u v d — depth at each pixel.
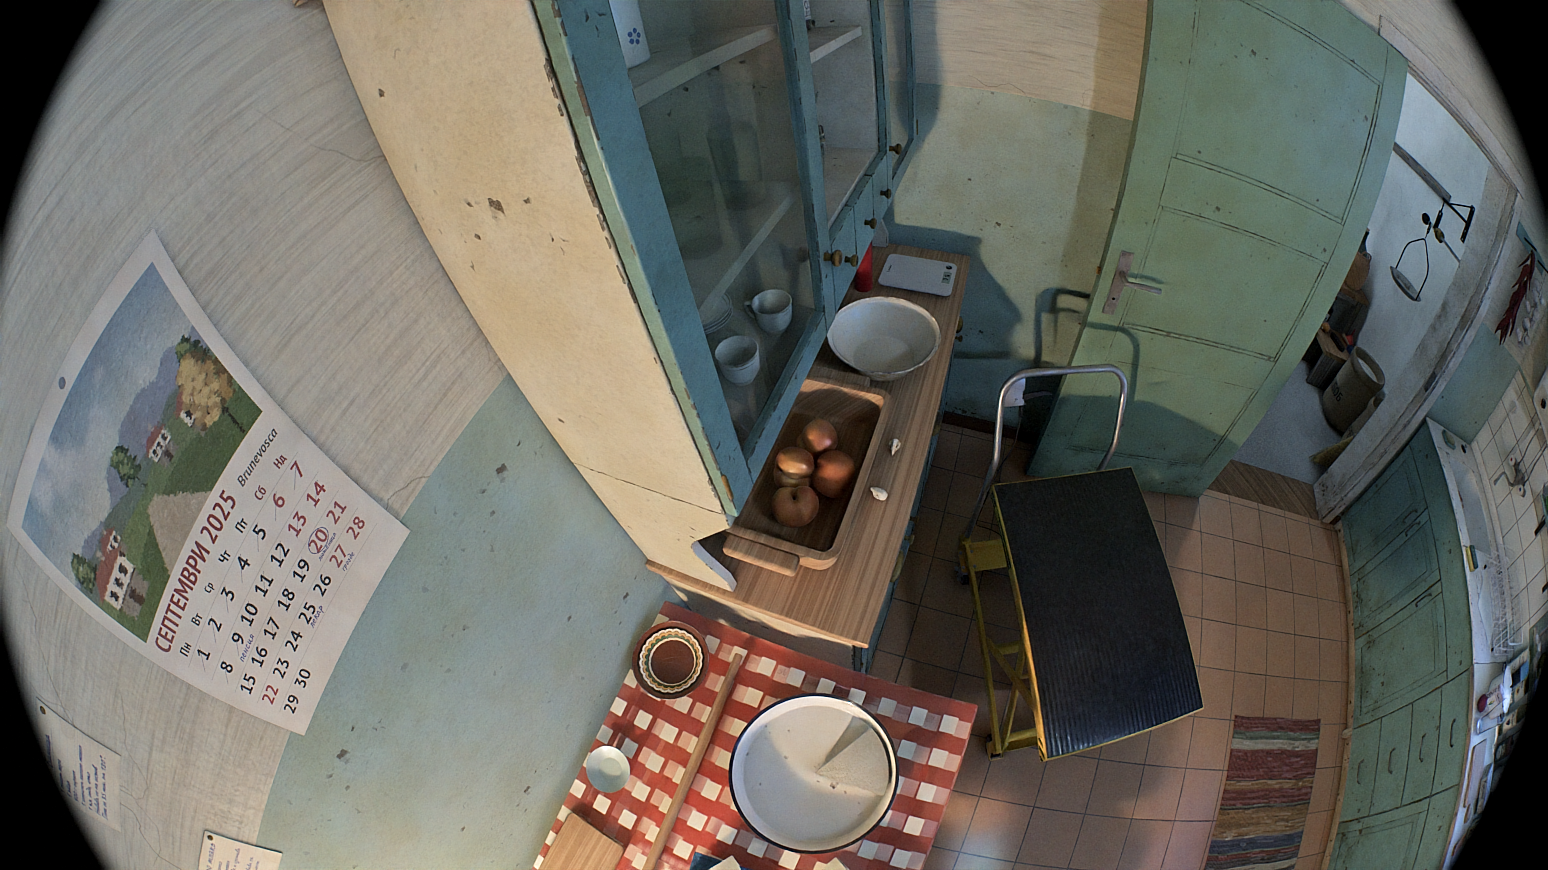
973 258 1.528
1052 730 0.862
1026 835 1.137
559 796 0.813
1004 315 1.644
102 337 0.103
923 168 1.357
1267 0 0.395
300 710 0.318
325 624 0.364
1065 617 1.012
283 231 0.266
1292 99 0.540
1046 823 1.145
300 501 0.335
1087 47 0.858
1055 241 1.344
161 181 0.125
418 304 0.435
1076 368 1.167
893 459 1.068
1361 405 1.458
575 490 0.757
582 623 0.830
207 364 0.221
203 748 0.177
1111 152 1.046
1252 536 1.541
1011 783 1.263
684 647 0.988
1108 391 1.485
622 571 0.927
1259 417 1.280
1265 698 1.123
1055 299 1.499
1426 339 0.698
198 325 0.204
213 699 0.210
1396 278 0.984
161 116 0.095
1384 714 0.606
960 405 2.078
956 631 1.629
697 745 0.844
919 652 1.607
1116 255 1.110
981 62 1.028
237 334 0.247
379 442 0.423
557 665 0.776
